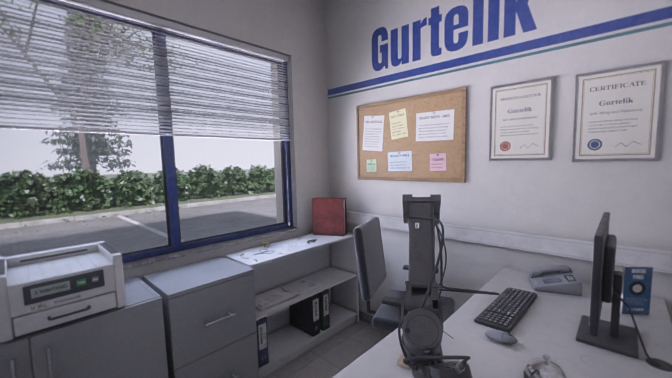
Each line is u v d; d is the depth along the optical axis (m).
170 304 1.506
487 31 1.881
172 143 1.945
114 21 1.668
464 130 2.007
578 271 1.679
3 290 1.100
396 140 2.365
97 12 1.621
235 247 2.234
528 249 1.789
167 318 1.531
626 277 1.308
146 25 1.794
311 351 2.336
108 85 1.676
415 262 0.616
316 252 2.768
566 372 0.728
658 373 0.959
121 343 1.364
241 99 2.247
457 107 2.030
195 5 1.948
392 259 2.501
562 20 1.632
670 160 1.412
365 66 2.517
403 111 2.301
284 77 2.548
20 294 1.135
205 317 1.638
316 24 2.697
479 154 1.975
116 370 1.355
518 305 1.379
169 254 1.934
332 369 2.128
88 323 1.275
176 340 1.535
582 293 1.531
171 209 1.959
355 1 2.528
